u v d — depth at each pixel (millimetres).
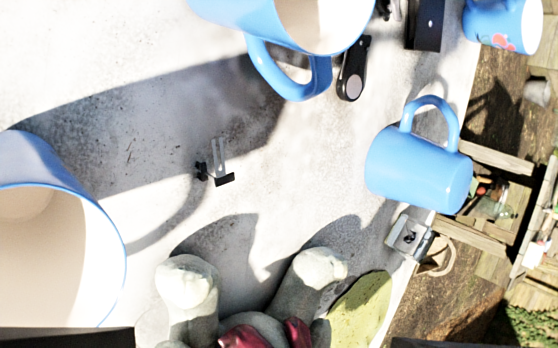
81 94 227
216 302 308
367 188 464
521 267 1468
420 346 88
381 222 512
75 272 186
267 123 334
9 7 180
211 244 335
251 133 326
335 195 426
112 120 246
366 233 495
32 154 154
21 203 215
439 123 544
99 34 221
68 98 222
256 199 353
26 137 183
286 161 362
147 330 316
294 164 370
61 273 188
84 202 182
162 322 325
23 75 198
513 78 2889
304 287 384
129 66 242
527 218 1506
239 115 313
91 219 182
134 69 245
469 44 549
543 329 5452
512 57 2752
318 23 235
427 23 419
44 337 63
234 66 295
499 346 69
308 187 393
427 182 387
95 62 226
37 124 213
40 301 172
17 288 172
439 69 502
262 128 332
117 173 260
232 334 310
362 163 441
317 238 429
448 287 3201
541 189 1344
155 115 266
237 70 298
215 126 302
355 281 517
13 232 206
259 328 334
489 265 3587
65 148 230
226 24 230
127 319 300
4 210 208
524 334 5687
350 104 397
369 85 408
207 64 280
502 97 2778
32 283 180
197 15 261
